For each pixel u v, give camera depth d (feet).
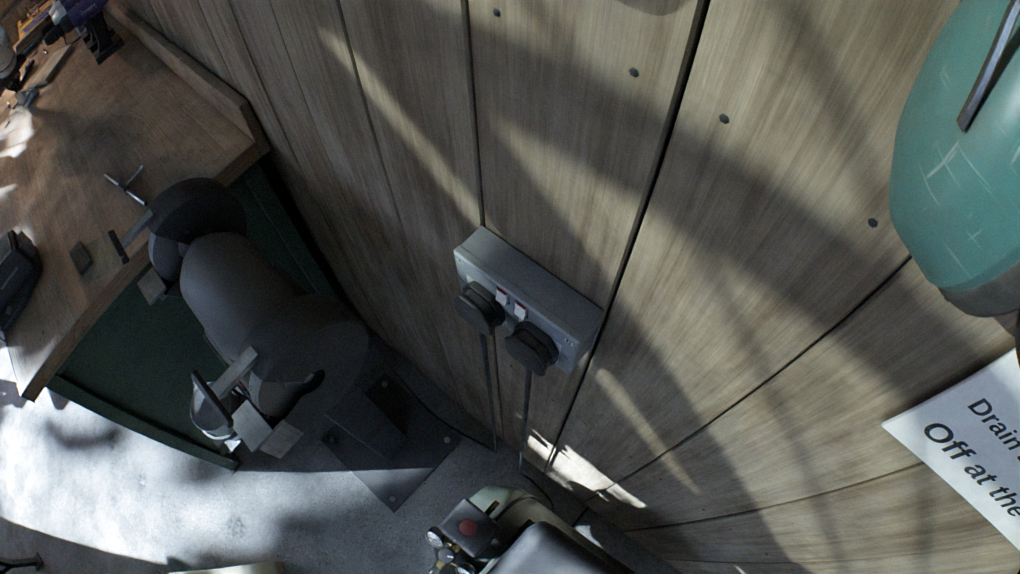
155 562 3.995
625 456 2.437
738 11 0.582
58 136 2.980
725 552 2.570
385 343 5.287
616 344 1.606
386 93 1.429
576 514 4.453
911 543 1.107
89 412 4.769
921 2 0.374
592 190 1.131
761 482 1.585
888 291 0.710
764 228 0.844
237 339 1.818
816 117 0.614
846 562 1.543
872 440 0.987
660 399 1.674
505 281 1.539
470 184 1.499
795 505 1.516
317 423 4.867
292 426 1.897
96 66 3.448
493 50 0.996
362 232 2.739
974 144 0.208
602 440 2.497
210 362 3.602
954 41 0.222
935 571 1.089
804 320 0.922
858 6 0.446
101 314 2.324
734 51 0.637
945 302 0.619
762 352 1.097
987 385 0.596
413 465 4.655
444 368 3.973
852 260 0.733
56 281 2.289
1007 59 0.167
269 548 4.219
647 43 0.737
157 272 2.156
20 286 2.216
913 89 0.309
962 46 0.210
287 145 2.582
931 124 0.253
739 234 0.902
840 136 0.603
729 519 2.093
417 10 1.043
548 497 4.489
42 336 2.108
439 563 2.964
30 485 4.176
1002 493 0.666
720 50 0.653
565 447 3.170
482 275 1.563
